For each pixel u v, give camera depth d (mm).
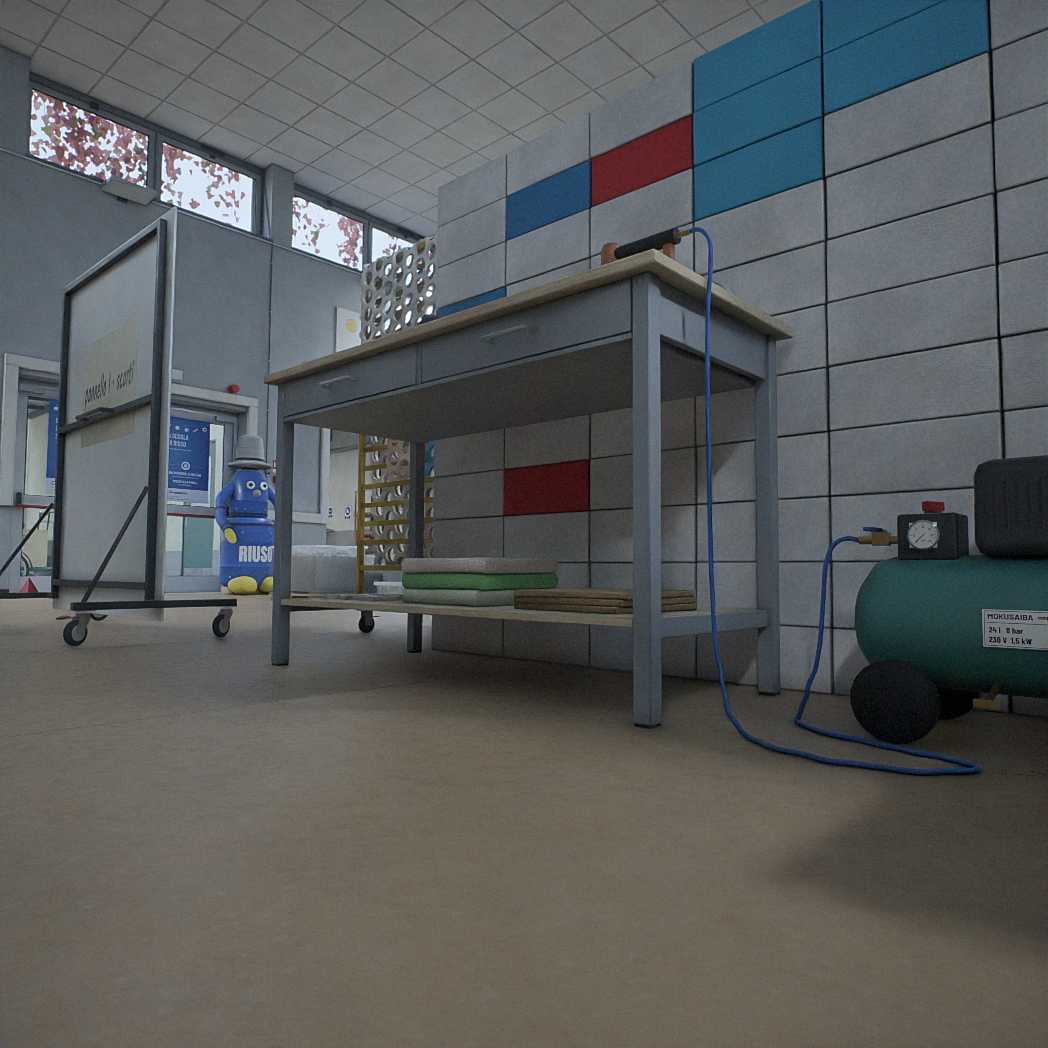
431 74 7887
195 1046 458
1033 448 1557
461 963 558
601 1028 480
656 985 530
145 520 3234
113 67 7796
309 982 531
